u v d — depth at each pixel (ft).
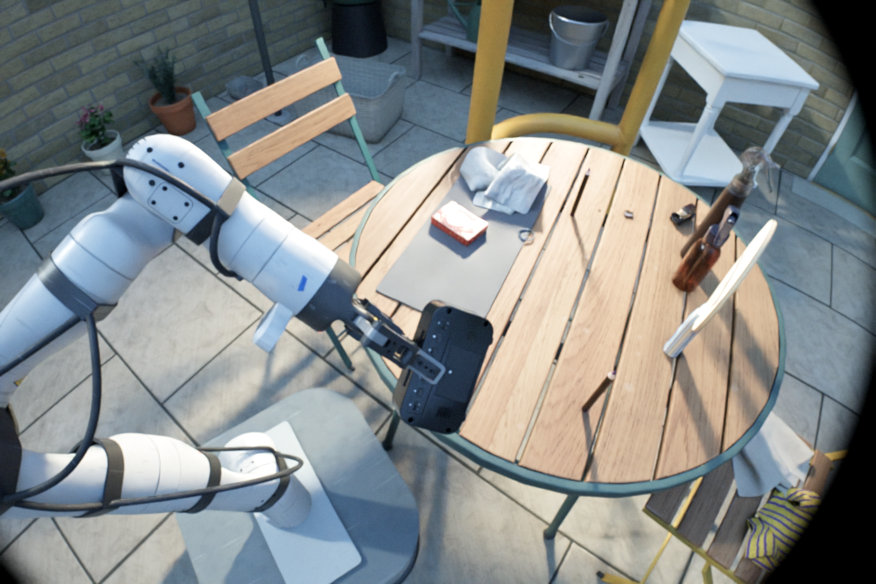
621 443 1.772
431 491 3.820
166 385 4.565
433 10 9.497
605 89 6.688
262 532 2.754
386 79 7.711
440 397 1.466
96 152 6.663
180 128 7.751
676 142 6.623
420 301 2.294
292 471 1.618
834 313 4.848
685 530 2.238
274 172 7.035
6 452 1.011
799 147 6.469
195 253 5.870
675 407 1.862
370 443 3.182
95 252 1.117
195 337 4.971
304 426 3.279
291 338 4.935
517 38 8.062
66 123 6.766
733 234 2.572
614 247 2.525
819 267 5.370
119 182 1.283
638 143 7.355
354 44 9.615
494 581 3.313
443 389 1.467
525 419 1.866
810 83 4.603
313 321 1.340
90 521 3.617
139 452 1.459
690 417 1.825
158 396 4.478
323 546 2.697
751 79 4.762
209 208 1.178
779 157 6.798
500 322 2.203
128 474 1.376
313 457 3.122
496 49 3.597
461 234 2.534
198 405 4.411
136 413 4.350
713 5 6.131
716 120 7.192
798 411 4.059
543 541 3.497
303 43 10.091
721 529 2.214
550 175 2.989
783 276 5.293
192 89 8.415
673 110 7.599
